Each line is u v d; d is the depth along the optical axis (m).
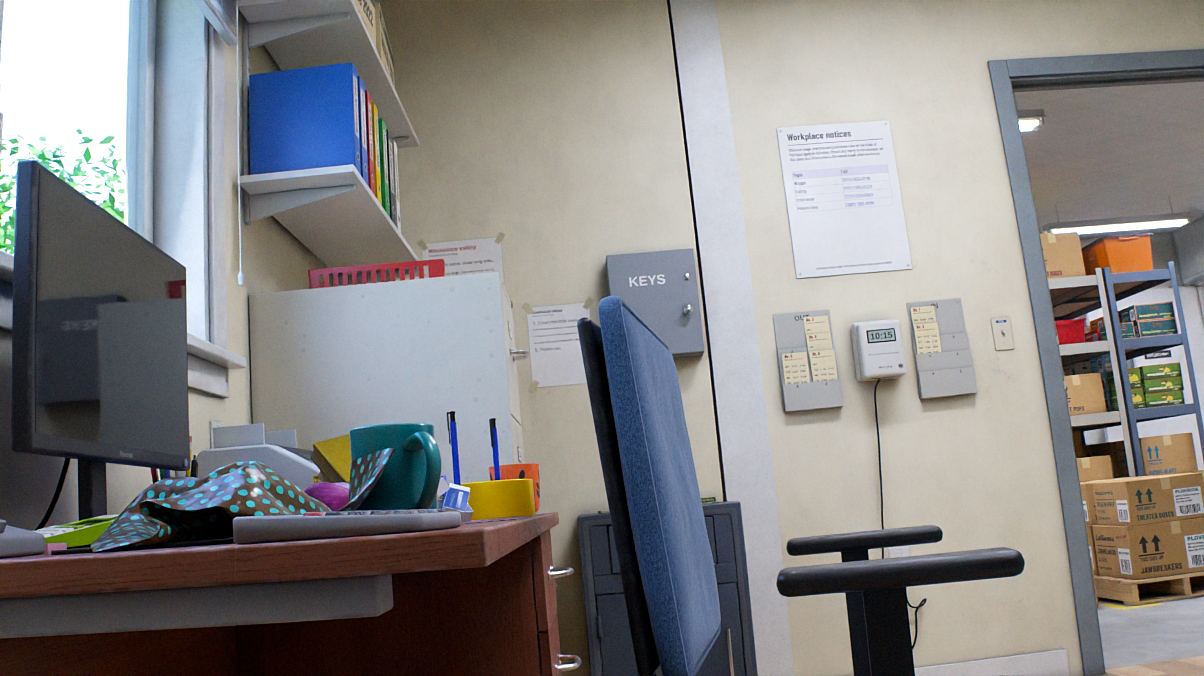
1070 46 3.636
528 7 3.680
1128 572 4.684
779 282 3.489
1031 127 5.092
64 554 0.788
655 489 1.069
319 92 2.466
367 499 0.896
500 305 2.404
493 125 3.600
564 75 3.631
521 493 1.284
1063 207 7.703
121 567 0.642
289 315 2.406
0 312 1.301
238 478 0.833
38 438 1.046
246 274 2.422
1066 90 5.230
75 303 1.165
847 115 3.594
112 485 1.614
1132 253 5.871
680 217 3.533
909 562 0.905
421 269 2.501
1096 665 3.233
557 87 3.623
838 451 3.385
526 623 1.676
